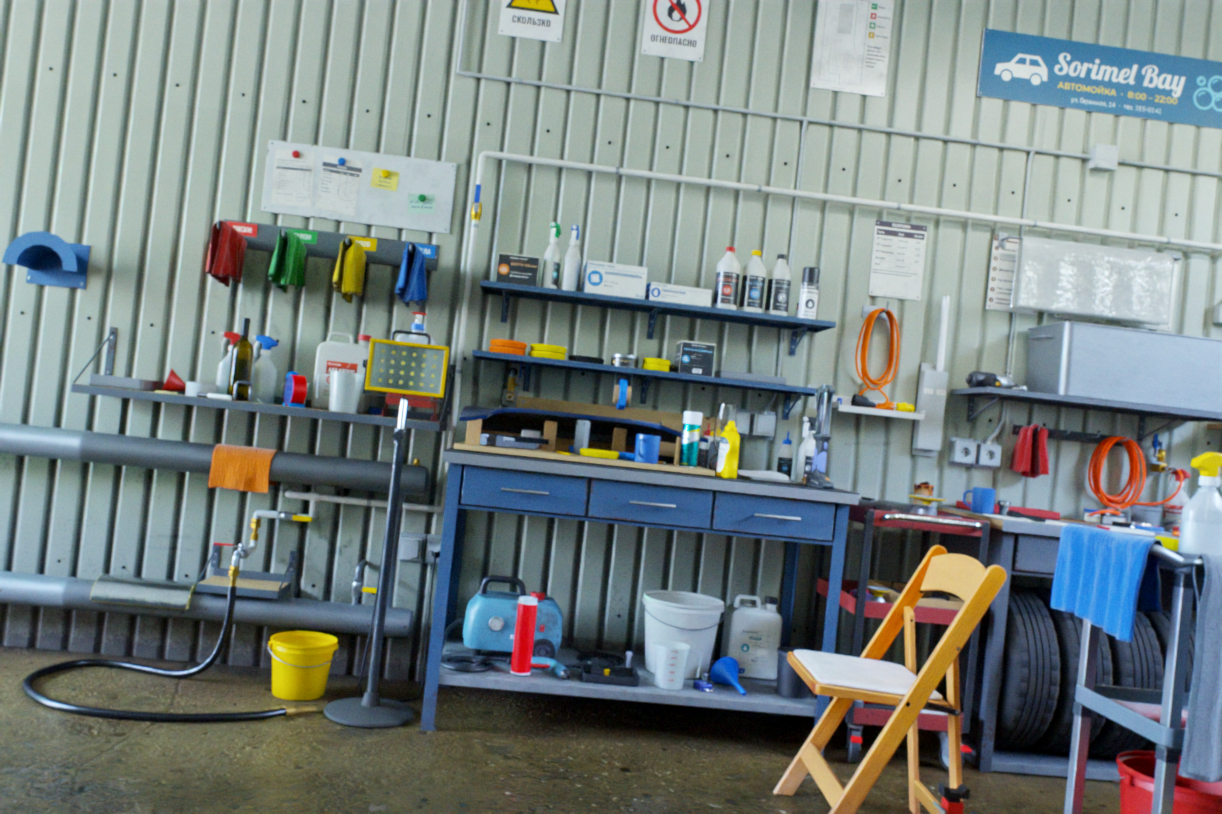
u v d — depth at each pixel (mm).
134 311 3673
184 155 3691
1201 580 2018
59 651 3623
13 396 3631
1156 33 3986
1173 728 2010
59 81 3652
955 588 2742
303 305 3714
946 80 3913
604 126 3807
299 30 3731
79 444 3488
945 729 3324
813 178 3869
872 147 3888
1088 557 2203
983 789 3187
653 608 3507
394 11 3760
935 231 3917
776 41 3860
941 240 3907
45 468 3638
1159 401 3650
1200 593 2009
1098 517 3854
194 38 3690
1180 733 2010
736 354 3839
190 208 3685
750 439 3842
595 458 3249
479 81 3783
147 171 3673
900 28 3912
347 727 3125
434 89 3758
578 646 3784
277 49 3713
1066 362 3625
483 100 3772
